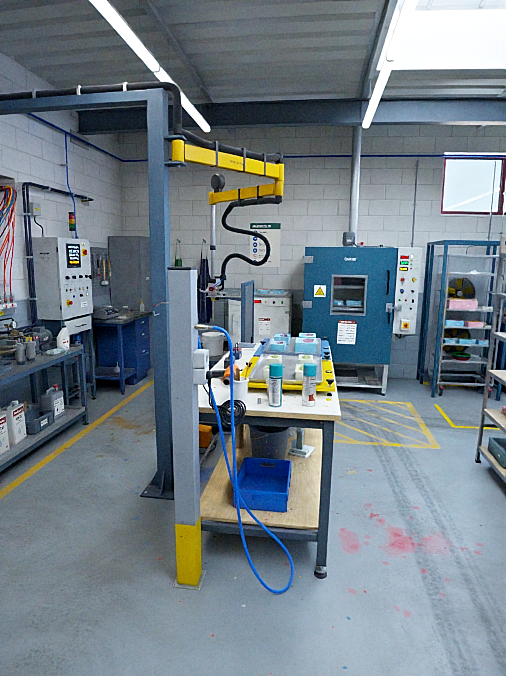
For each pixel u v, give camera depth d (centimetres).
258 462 267.0
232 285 605.8
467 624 185.4
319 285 495.3
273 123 451.2
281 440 280.0
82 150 497.8
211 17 309.6
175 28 327.3
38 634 177.5
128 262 570.4
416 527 258.0
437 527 257.8
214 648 174.0
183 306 183.0
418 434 400.5
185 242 604.0
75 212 464.4
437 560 228.3
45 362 345.1
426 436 395.9
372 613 192.8
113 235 587.4
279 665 166.5
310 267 493.0
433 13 376.8
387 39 386.6
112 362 545.8
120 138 590.0
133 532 250.7
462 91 435.9
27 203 391.9
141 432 398.5
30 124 402.9
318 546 213.0
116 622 185.8
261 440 278.5
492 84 414.3
